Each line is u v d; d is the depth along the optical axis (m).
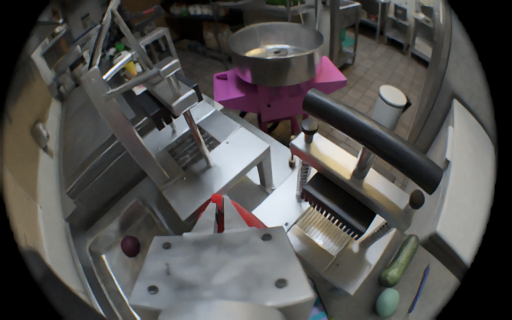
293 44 1.207
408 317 0.225
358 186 0.197
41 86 0.649
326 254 0.287
